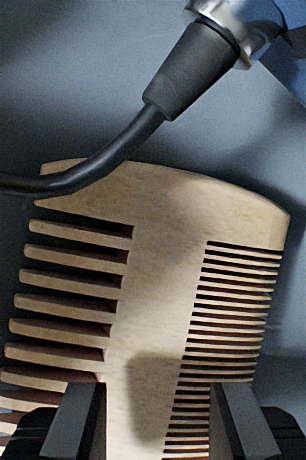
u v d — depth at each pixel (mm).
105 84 141
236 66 120
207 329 142
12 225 136
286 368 160
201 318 141
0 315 137
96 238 133
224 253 149
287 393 161
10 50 134
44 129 137
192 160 148
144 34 143
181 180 138
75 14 138
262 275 156
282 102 155
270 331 158
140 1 142
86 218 141
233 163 152
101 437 110
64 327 135
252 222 144
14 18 134
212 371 143
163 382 139
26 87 135
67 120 139
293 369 161
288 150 156
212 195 140
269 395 159
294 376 161
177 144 147
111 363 135
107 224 143
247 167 153
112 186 133
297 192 158
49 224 131
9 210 136
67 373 138
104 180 133
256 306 148
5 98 134
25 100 135
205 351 143
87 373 141
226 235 142
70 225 136
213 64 112
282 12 113
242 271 144
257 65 152
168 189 137
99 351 140
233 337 145
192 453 143
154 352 138
